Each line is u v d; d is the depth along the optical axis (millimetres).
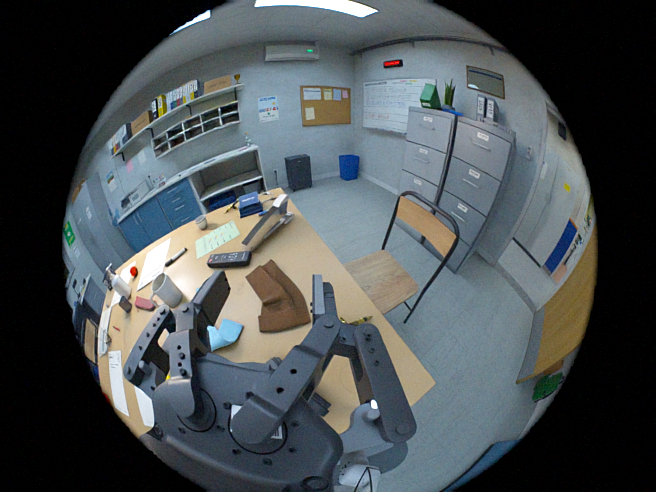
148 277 437
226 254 495
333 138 2566
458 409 503
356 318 367
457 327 961
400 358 289
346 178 2845
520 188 759
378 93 1703
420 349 903
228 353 295
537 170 475
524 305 883
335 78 1763
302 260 503
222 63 848
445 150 949
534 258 1263
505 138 457
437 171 1113
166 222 1465
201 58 565
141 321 291
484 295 1109
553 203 659
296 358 53
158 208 1295
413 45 690
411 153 1261
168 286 335
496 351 706
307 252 527
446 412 522
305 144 2424
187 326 58
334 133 2507
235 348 307
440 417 509
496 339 780
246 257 483
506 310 931
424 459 279
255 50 916
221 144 1753
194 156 1614
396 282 789
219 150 1793
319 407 195
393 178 2390
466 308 1060
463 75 587
